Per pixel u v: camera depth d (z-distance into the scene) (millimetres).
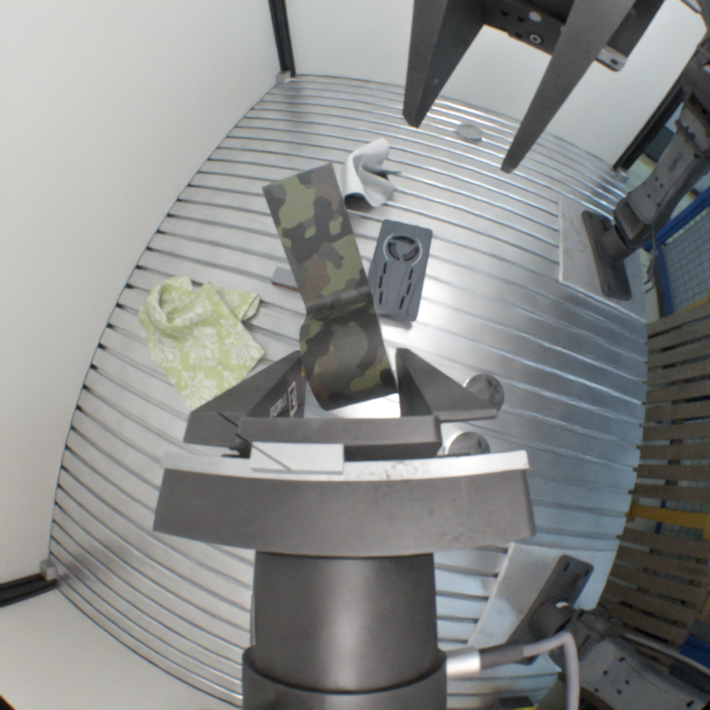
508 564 320
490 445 378
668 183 235
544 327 424
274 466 68
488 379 390
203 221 489
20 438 270
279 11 426
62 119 206
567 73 64
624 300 428
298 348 415
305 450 71
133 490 354
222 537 61
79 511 336
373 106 572
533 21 72
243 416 81
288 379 130
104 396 392
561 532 348
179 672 262
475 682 267
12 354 249
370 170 464
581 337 420
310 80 614
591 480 357
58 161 233
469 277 446
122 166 344
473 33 94
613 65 72
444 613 311
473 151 530
